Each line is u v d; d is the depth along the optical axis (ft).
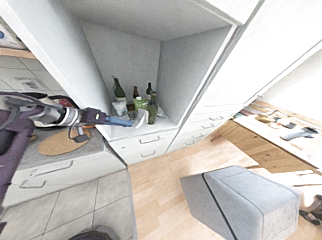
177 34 1.205
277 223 1.191
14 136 0.432
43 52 0.504
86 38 1.454
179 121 1.862
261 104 6.410
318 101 4.549
